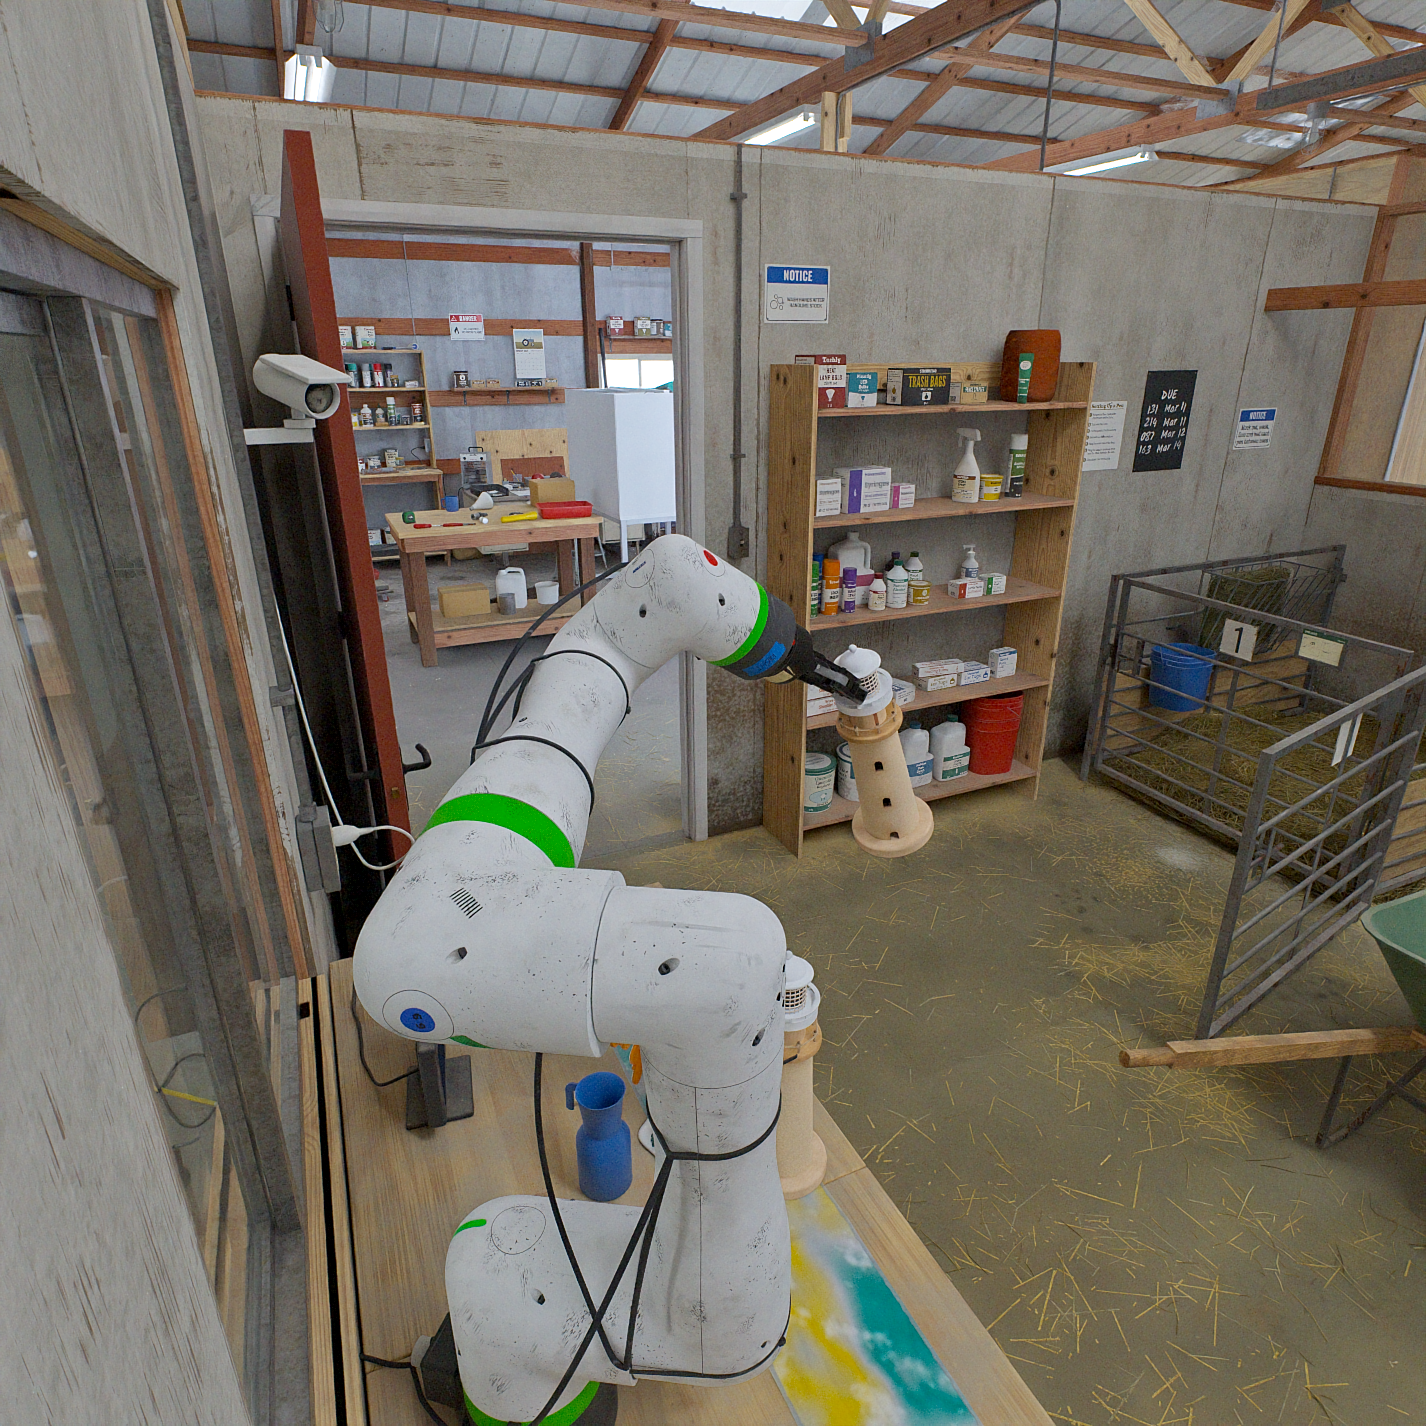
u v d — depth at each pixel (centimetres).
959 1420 89.5
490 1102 127.8
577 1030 57.3
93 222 51.0
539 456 885.6
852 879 338.4
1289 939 303.0
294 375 130.2
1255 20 716.4
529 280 836.1
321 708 287.6
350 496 163.7
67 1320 21.8
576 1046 58.4
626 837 368.3
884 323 325.1
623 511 596.8
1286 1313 185.2
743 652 97.0
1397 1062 250.5
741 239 291.4
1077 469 346.9
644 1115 125.5
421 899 60.0
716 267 293.7
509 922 58.3
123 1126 28.7
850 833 370.8
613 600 92.7
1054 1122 231.4
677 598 89.7
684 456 313.3
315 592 275.6
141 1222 28.9
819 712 341.1
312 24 357.8
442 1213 111.3
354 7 573.0
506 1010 57.4
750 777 366.8
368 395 808.7
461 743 457.8
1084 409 339.4
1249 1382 172.8
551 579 789.8
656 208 280.1
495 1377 78.8
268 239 240.7
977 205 325.1
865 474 320.1
